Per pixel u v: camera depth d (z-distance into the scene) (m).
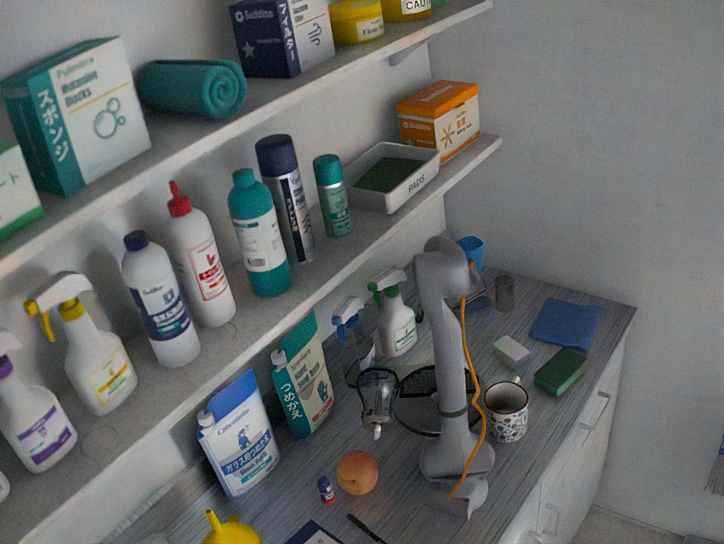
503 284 1.525
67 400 0.883
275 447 1.216
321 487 1.107
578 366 1.276
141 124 0.760
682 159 1.197
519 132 1.425
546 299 1.519
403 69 1.401
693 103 1.117
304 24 0.923
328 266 1.080
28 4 0.706
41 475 0.758
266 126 1.120
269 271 0.999
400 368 1.394
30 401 0.732
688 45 1.060
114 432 0.816
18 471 0.766
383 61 1.337
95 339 0.814
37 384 0.864
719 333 1.335
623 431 1.691
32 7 0.713
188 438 1.147
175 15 0.905
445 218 1.711
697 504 1.632
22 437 0.724
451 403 0.979
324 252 1.119
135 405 0.857
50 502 0.716
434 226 1.677
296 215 1.048
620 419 1.676
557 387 1.241
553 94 1.317
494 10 1.294
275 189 1.018
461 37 1.383
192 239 0.897
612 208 1.370
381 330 1.414
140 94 0.866
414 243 1.617
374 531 1.069
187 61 0.828
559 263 1.547
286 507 1.140
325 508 1.127
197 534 1.107
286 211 1.039
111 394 0.842
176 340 0.889
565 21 1.206
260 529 1.104
